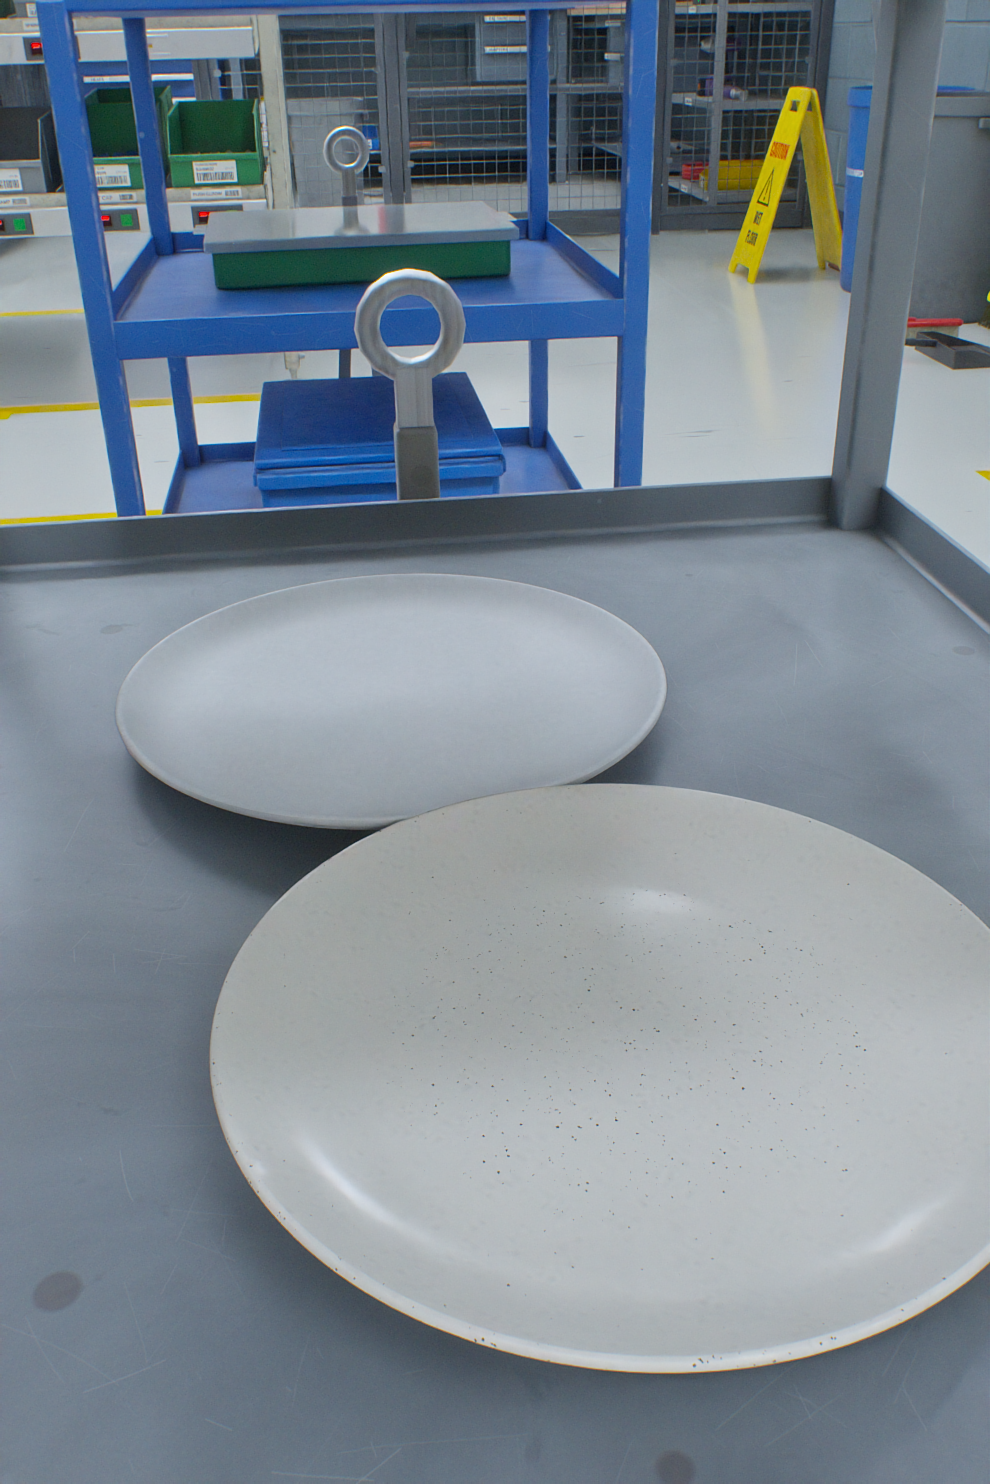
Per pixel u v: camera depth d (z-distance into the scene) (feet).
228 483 6.829
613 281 5.278
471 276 5.790
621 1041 1.407
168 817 1.881
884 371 2.712
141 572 2.729
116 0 4.118
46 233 10.154
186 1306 1.159
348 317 4.681
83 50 9.841
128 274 5.570
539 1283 1.123
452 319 2.714
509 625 2.379
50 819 1.881
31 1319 1.149
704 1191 1.224
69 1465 1.030
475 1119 1.310
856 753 2.007
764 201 14.860
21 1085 1.407
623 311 4.799
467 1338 1.038
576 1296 1.108
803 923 1.579
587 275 5.769
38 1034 1.478
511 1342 1.027
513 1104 1.327
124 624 2.492
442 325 2.737
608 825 1.739
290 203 13.637
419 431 2.800
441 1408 1.069
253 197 10.282
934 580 2.604
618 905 1.622
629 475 5.103
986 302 12.731
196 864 1.774
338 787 1.886
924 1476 1.010
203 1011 1.508
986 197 12.157
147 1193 1.273
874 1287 1.088
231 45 9.956
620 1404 1.069
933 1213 1.169
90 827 1.861
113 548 2.762
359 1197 1.205
